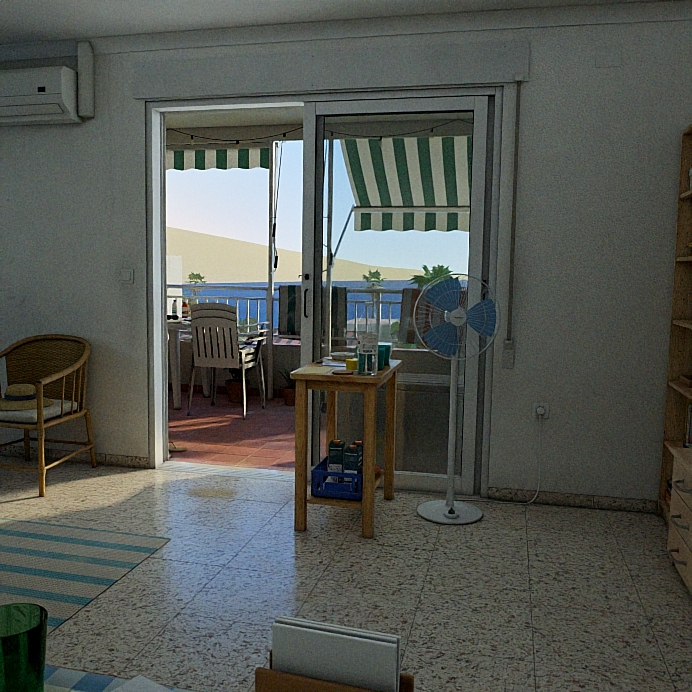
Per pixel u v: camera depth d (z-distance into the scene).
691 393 3.040
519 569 2.825
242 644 2.218
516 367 3.610
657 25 3.301
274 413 5.854
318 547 3.020
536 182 3.499
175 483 3.886
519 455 3.650
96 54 3.978
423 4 3.352
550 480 3.626
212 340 5.565
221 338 5.541
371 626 2.349
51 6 3.438
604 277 3.468
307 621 0.636
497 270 3.585
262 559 2.882
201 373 6.485
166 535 3.121
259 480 3.973
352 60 3.636
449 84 3.539
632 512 3.530
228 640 2.241
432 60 3.544
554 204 3.489
